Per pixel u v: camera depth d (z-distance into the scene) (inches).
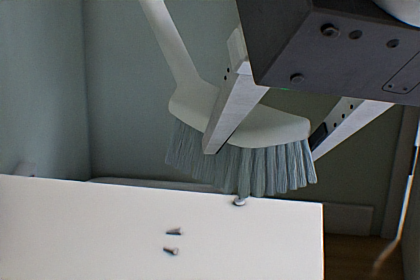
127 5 75.53
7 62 55.67
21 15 57.80
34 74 62.24
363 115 17.71
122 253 27.12
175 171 84.63
